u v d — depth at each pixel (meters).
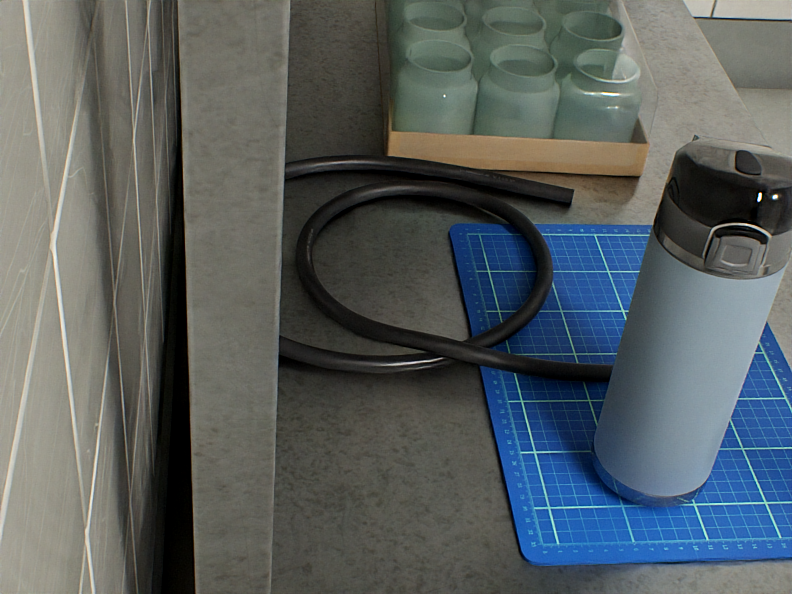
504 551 0.795
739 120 1.237
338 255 1.015
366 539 0.793
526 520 0.812
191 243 0.513
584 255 1.038
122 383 0.678
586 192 1.116
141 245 0.810
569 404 0.899
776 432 0.895
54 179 0.422
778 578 0.798
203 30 0.451
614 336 0.961
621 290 1.006
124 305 0.689
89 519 0.528
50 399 0.415
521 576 0.781
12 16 0.343
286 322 0.946
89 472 0.526
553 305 0.984
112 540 0.625
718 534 0.817
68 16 0.457
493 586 0.773
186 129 0.478
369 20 1.332
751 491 0.849
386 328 0.916
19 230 0.355
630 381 0.774
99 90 0.561
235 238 0.513
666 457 0.788
